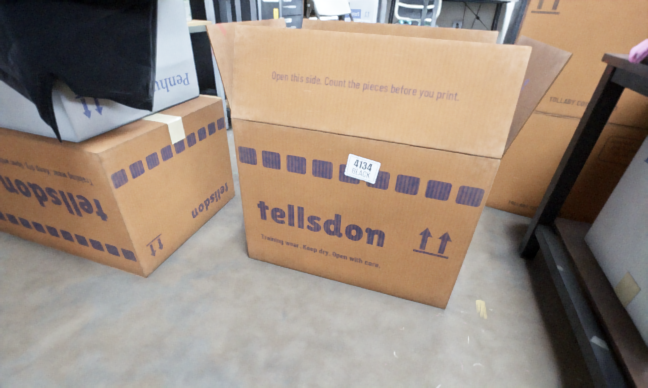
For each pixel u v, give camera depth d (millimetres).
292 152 656
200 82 1808
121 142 654
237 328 686
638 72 538
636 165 641
